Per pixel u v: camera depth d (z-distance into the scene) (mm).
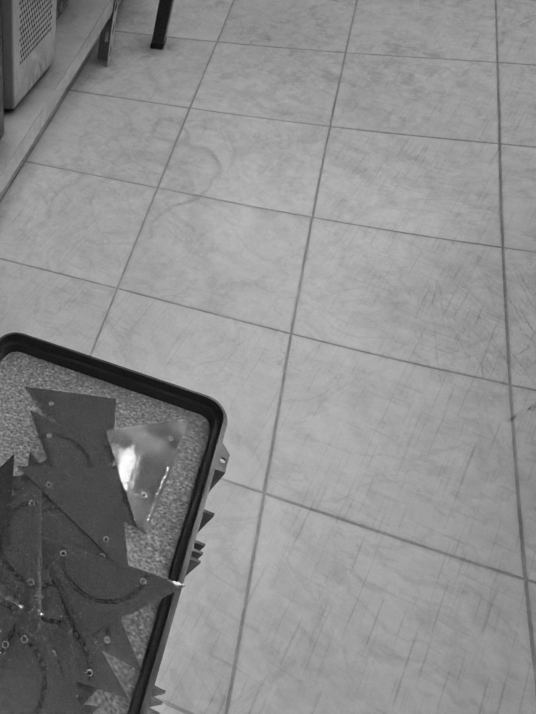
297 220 864
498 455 631
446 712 502
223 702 517
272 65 1106
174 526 474
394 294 769
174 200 912
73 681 400
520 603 547
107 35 1225
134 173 958
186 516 479
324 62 1095
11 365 580
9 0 728
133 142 1007
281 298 781
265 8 1227
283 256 825
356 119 990
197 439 518
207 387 708
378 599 557
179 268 826
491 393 674
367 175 908
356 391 690
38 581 435
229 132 1001
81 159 990
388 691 513
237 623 553
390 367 705
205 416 530
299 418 674
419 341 723
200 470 499
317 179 913
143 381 540
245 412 684
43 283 828
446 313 745
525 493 606
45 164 990
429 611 548
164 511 482
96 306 796
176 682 529
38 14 804
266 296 785
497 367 693
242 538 599
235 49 1150
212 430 517
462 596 554
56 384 563
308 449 651
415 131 956
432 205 857
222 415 506
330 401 684
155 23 1142
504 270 776
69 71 931
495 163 895
